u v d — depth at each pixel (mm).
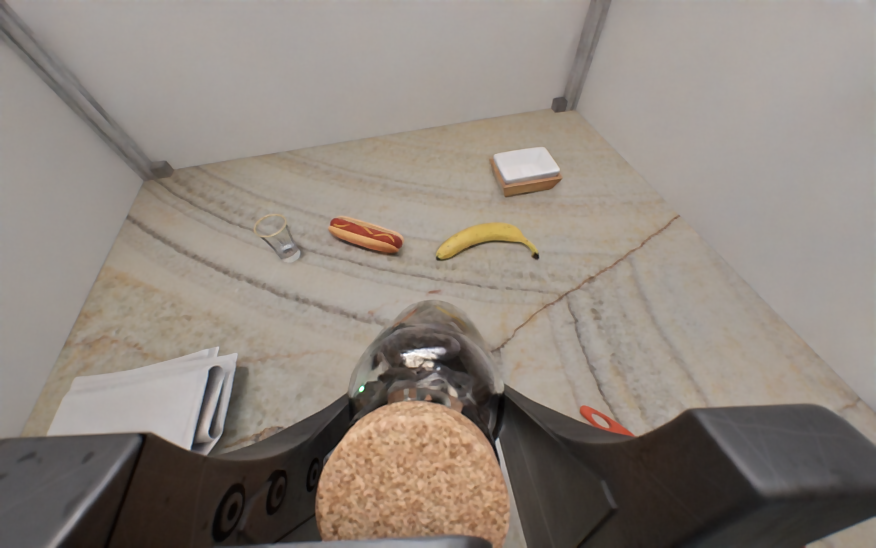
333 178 688
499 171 621
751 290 492
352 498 71
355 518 71
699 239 555
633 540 52
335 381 430
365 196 650
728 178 493
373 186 667
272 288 523
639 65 606
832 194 381
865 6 327
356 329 475
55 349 463
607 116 715
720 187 507
